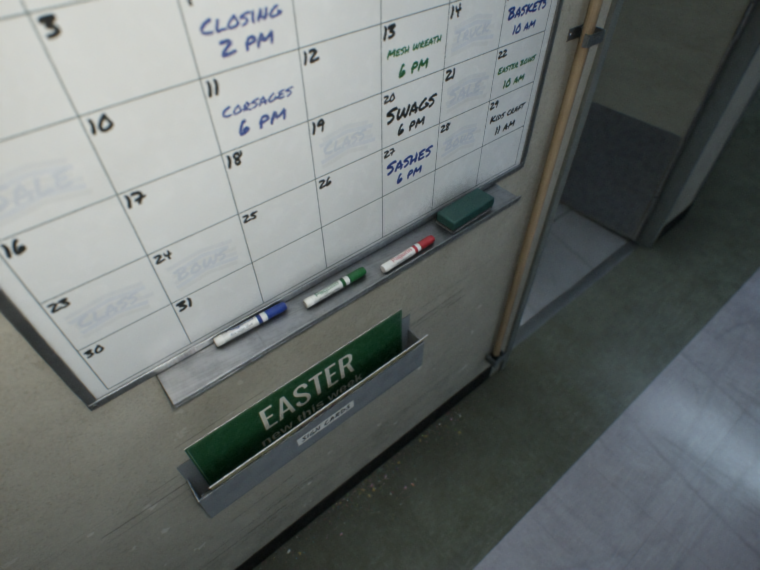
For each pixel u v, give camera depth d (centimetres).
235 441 102.1
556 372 200.3
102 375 69.2
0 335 57.0
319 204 77.8
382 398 140.9
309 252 82.9
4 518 73.6
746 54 179.8
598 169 247.2
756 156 310.6
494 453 176.8
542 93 103.0
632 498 165.3
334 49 63.3
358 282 89.0
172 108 54.2
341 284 86.7
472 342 162.8
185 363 77.1
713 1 177.2
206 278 71.5
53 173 50.1
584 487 168.0
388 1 64.4
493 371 198.6
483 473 171.8
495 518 161.3
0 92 43.4
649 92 210.1
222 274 73.0
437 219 99.0
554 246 253.1
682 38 190.6
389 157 82.2
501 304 159.9
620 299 227.5
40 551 83.2
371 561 152.8
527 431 182.5
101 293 61.7
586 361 203.8
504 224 127.3
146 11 47.2
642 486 168.0
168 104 53.6
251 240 72.9
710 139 211.5
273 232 74.9
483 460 175.0
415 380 149.3
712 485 167.9
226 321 79.4
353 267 91.7
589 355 205.9
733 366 201.4
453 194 101.6
